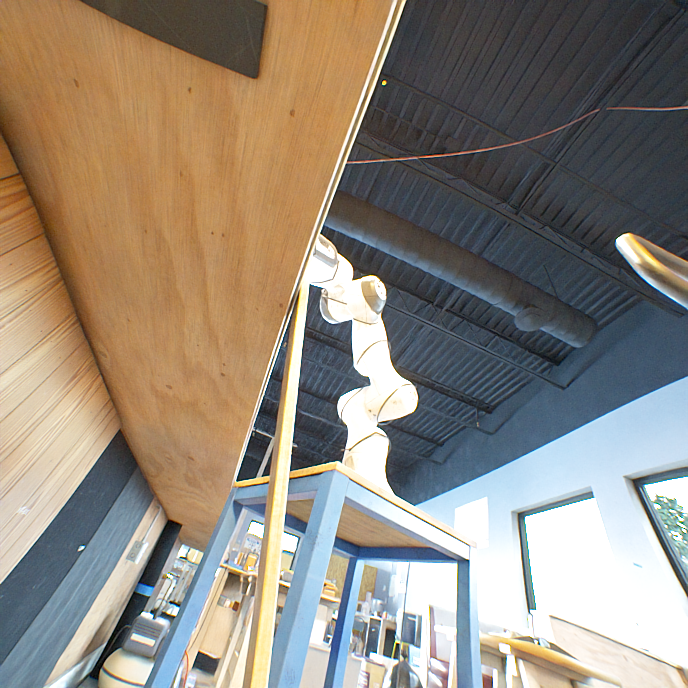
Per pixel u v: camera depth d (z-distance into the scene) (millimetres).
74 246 459
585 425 3973
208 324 509
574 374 4504
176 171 335
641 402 3384
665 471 3023
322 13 215
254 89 261
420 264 3359
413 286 4689
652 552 2776
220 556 662
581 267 3773
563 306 3350
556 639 2209
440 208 3799
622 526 3068
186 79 267
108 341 635
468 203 3663
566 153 2645
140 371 688
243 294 444
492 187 3458
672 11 2255
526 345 4828
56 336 546
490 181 3387
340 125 268
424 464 7855
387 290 4575
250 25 224
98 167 352
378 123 3306
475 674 531
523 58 2614
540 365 5081
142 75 272
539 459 4493
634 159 2895
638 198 3098
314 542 449
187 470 1157
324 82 246
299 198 327
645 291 3241
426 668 3197
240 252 394
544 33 2482
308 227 349
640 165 2887
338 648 736
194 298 474
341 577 7202
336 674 703
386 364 966
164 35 241
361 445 820
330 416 7771
